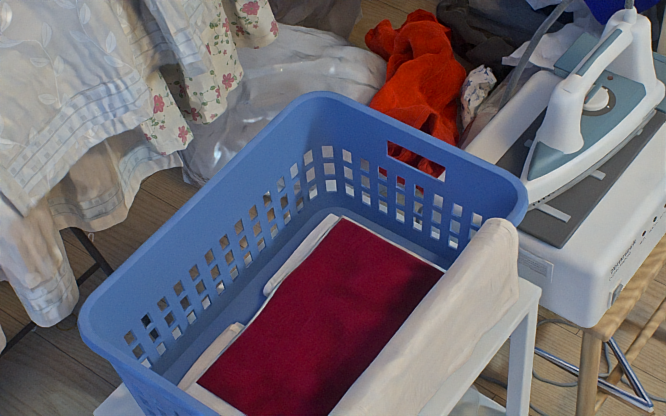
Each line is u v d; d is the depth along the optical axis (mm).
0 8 1501
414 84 2260
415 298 1496
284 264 1564
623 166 1592
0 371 2185
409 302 1492
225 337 1504
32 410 2125
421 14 2519
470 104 2400
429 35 2318
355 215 1642
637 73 1591
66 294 1721
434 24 2369
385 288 1512
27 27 1527
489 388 2080
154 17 1619
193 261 1457
